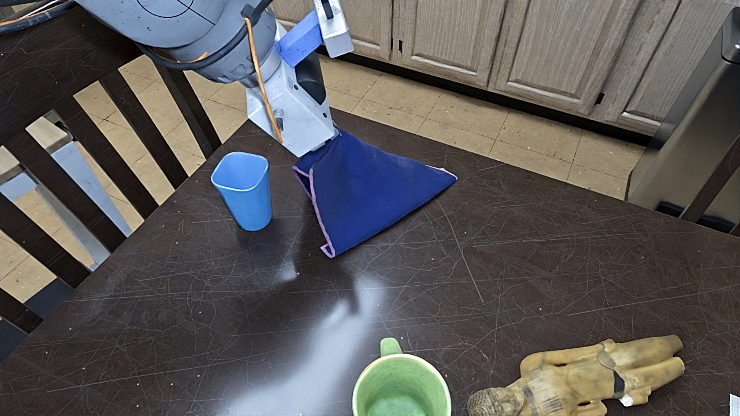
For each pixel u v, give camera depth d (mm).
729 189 1414
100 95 2092
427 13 1789
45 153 628
